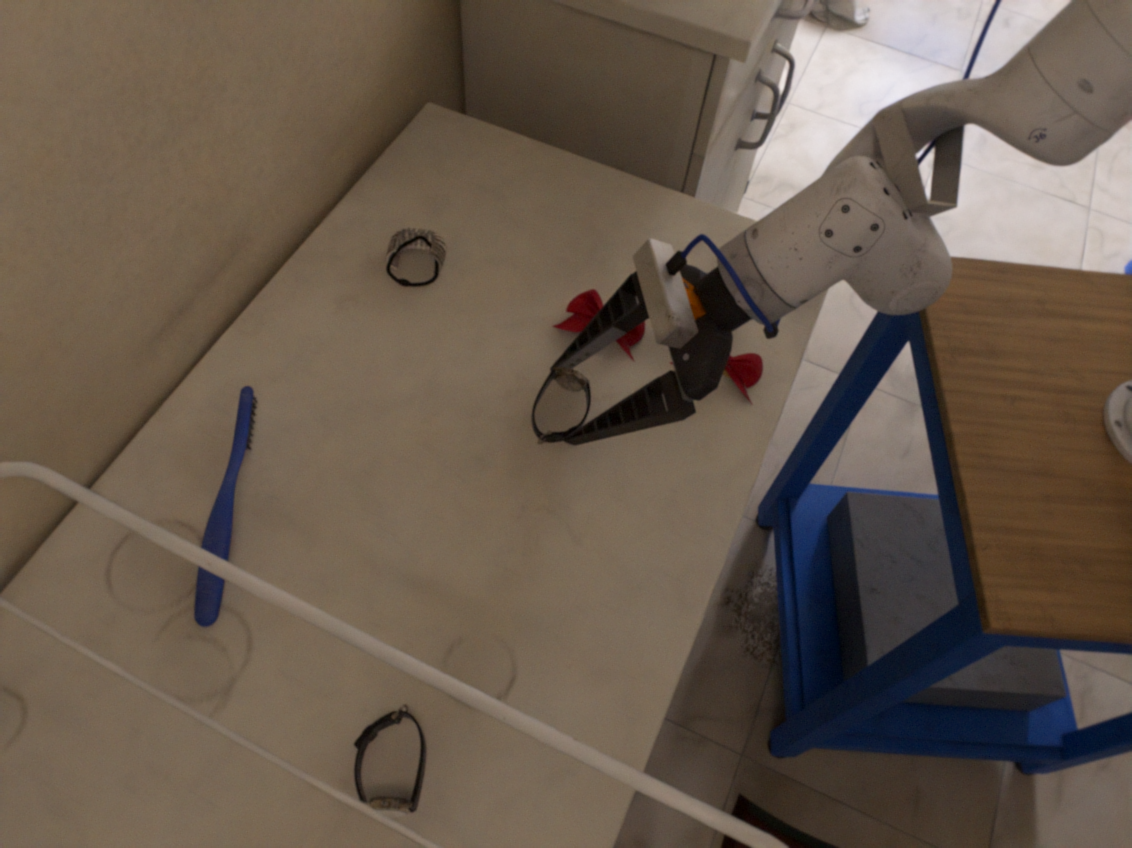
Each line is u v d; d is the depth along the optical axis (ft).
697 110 3.214
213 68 2.236
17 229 1.864
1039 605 2.395
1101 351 2.918
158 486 2.386
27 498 2.226
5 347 1.963
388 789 1.997
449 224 2.992
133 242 2.222
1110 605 2.405
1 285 1.883
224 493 2.289
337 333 2.709
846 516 4.327
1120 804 4.358
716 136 3.438
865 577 4.105
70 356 2.172
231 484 2.309
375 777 2.009
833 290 6.190
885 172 2.110
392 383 2.618
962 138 2.079
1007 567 2.454
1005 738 4.041
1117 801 4.366
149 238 2.273
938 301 2.998
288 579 2.262
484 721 2.094
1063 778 4.418
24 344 2.014
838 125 7.217
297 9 2.457
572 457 2.512
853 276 2.015
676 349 2.227
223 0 2.167
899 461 5.432
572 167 3.185
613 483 2.472
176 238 2.375
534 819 1.979
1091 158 7.196
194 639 2.161
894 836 4.229
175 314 2.505
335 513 2.373
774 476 5.321
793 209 1.965
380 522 2.366
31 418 2.129
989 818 4.295
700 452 2.545
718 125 3.365
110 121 1.987
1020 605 2.392
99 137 1.975
